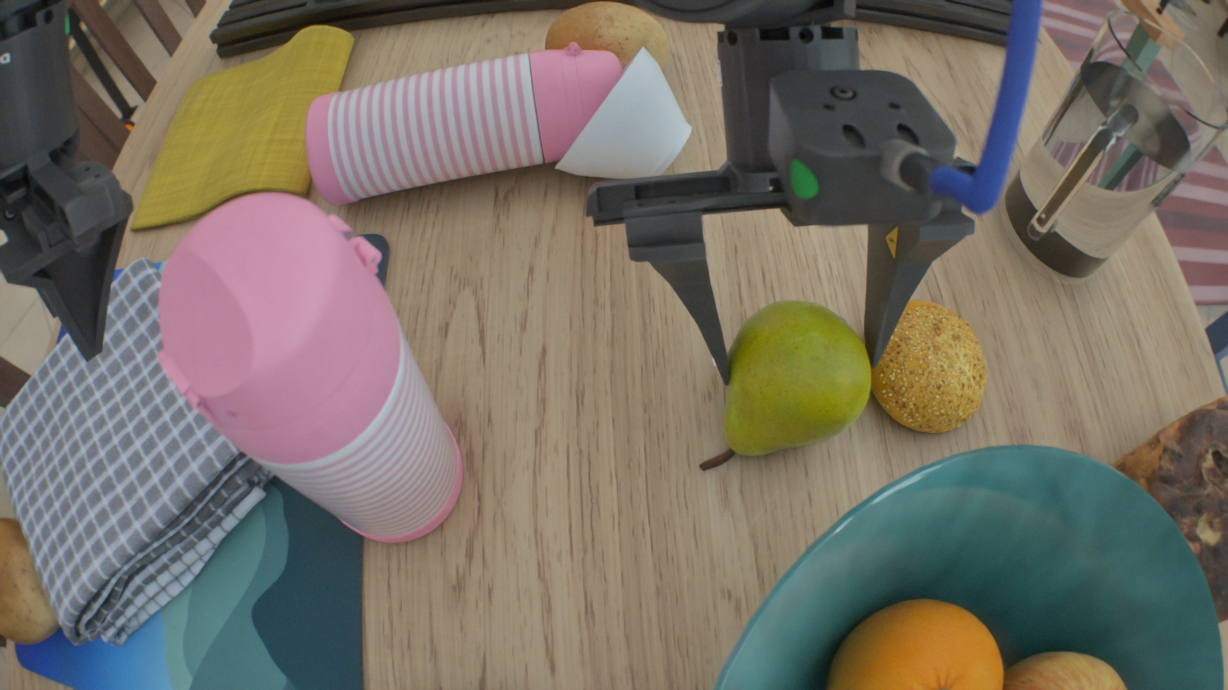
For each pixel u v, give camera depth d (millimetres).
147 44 1712
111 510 226
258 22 443
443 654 274
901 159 142
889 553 226
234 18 450
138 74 561
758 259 370
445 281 362
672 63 445
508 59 344
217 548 286
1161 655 191
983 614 259
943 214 247
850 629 245
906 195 162
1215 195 1441
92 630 223
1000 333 351
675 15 165
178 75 467
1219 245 1345
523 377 337
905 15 470
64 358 253
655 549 299
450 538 300
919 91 170
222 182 378
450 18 475
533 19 471
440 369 338
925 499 215
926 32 482
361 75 445
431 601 286
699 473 316
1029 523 228
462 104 333
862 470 316
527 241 374
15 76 129
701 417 328
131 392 258
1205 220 1385
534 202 386
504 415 328
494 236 375
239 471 263
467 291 359
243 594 277
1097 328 354
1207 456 224
